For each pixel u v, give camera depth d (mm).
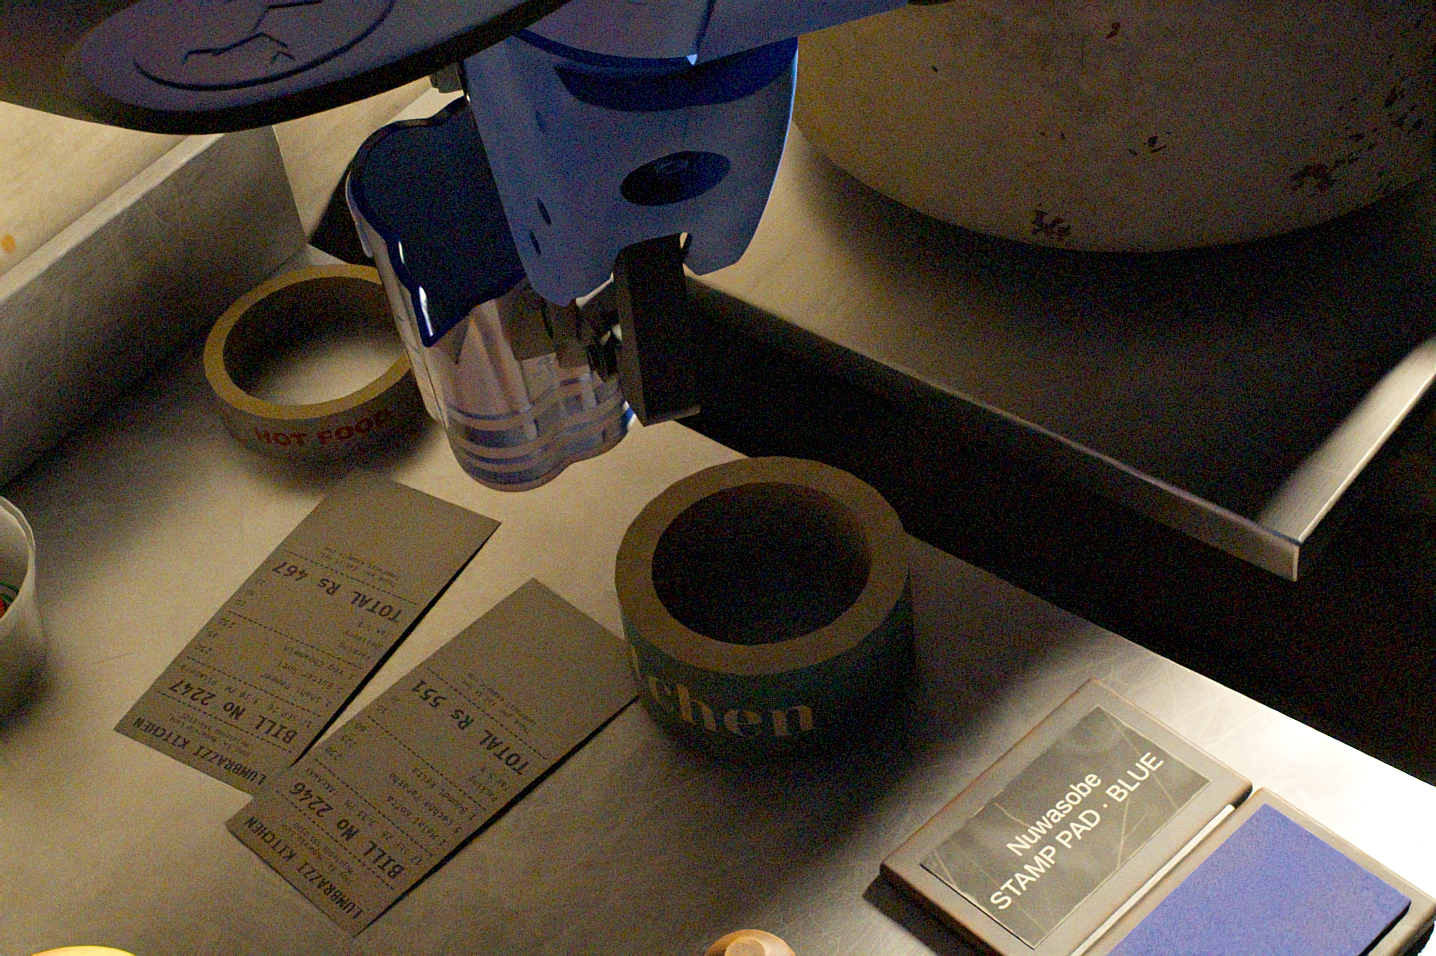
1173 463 930
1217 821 830
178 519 999
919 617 918
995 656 901
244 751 909
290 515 993
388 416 1011
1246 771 853
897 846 848
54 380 1021
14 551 997
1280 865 811
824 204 1058
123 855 884
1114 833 833
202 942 853
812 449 1583
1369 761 850
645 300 505
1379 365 954
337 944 847
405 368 1010
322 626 946
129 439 1035
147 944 856
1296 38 899
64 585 980
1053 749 860
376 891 859
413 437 1016
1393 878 806
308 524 986
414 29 323
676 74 444
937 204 988
